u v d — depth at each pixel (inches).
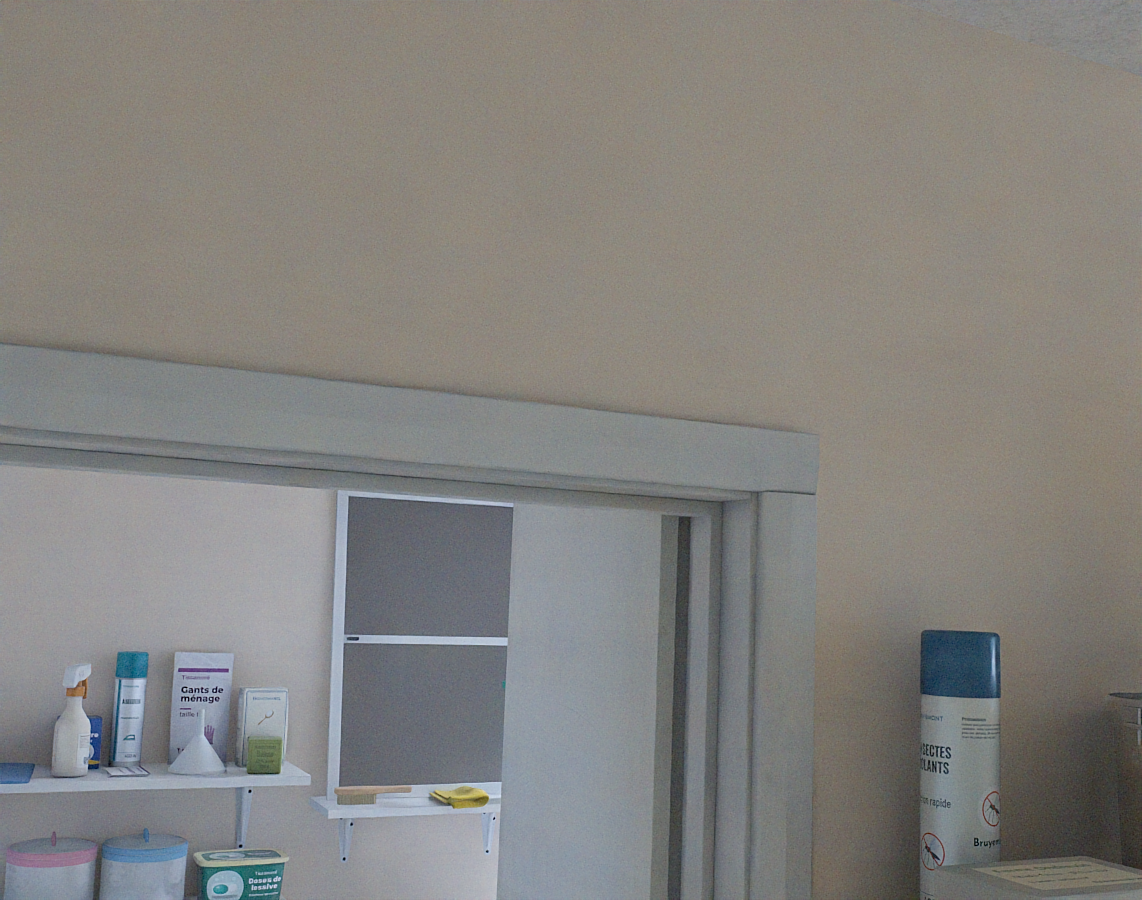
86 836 101.91
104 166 32.19
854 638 41.10
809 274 41.64
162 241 32.66
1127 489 47.18
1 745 99.83
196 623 107.12
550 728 49.90
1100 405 46.96
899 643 41.89
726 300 40.11
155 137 32.82
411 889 113.13
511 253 36.97
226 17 33.92
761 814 38.49
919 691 42.07
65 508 103.44
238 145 33.74
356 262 34.88
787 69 42.00
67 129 31.88
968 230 44.88
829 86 42.71
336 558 111.89
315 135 34.70
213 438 32.37
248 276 33.55
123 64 32.63
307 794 109.88
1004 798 43.25
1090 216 47.63
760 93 41.43
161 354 32.39
